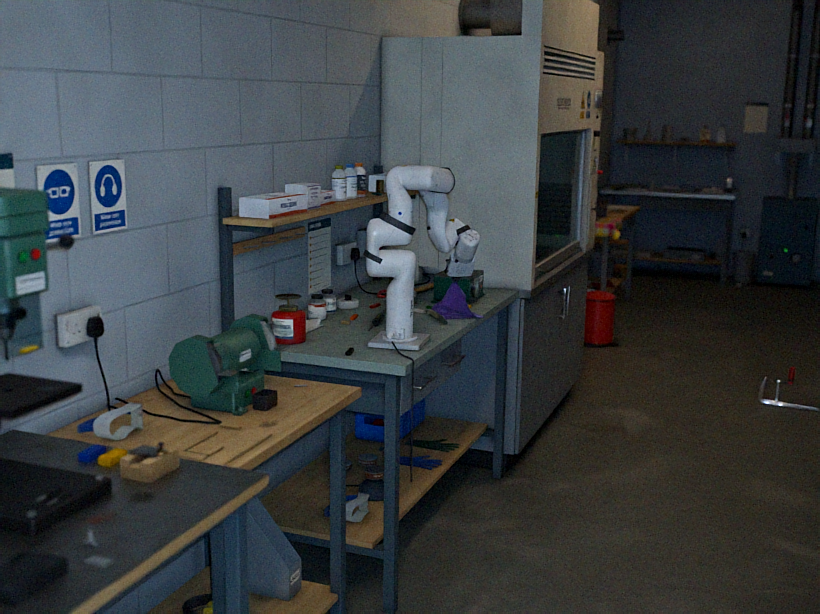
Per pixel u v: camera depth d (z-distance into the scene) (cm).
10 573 166.1
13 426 246.5
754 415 549.9
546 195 551.7
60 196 254.1
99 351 275.4
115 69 270.9
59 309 258.5
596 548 382.9
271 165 357.3
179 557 323.4
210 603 291.7
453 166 439.2
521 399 451.1
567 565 368.5
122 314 283.6
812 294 906.1
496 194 434.2
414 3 473.7
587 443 500.9
